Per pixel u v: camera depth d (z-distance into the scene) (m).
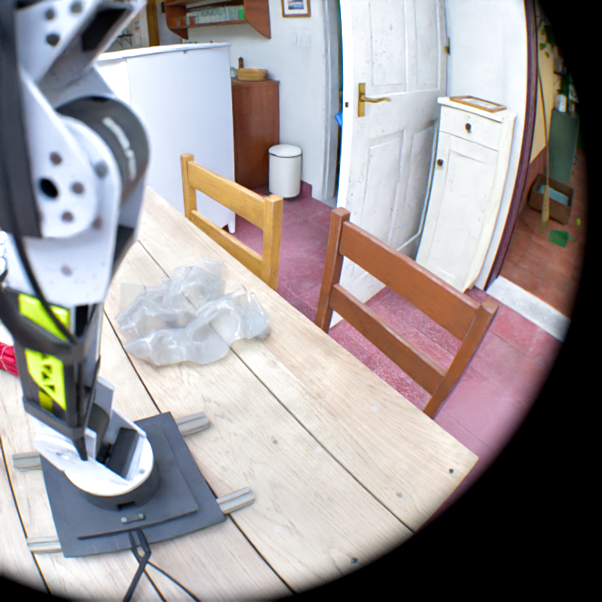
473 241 1.317
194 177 1.110
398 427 0.375
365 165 1.293
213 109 2.004
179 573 0.238
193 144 1.938
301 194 2.902
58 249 0.166
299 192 2.870
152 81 1.626
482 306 0.402
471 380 1.045
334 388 0.473
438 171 1.456
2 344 0.551
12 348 0.543
